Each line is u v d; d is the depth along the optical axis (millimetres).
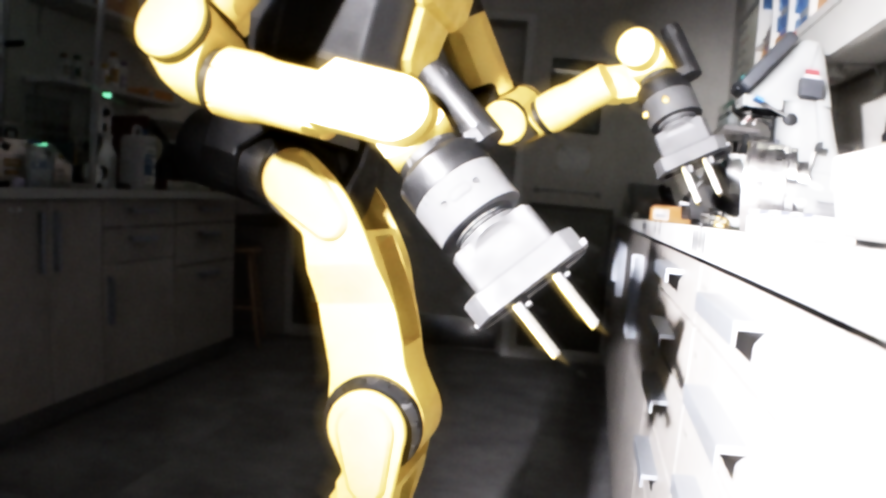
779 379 461
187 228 3186
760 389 508
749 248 498
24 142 2216
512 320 4417
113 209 2594
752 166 717
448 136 634
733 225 1318
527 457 2690
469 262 624
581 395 3681
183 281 3208
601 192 4239
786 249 400
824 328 380
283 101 633
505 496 2303
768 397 484
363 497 956
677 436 900
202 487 2086
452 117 647
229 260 3650
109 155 2829
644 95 1090
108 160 2830
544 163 4220
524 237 624
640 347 1629
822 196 1298
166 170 3283
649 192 3987
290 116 641
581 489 2424
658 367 1208
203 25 614
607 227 4276
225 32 658
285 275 4427
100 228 2527
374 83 603
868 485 297
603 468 2647
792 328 442
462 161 614
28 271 2149
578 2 4019
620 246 2764
